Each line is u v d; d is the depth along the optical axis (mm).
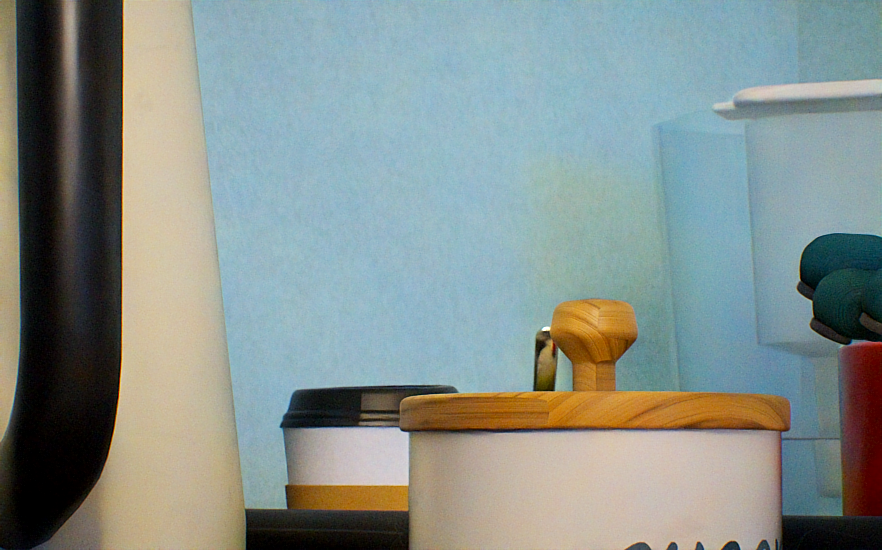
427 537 528
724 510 514
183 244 605
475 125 1140
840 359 702
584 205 1208
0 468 524
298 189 1038
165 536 581
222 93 1003
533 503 508
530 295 1169
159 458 583
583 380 546
